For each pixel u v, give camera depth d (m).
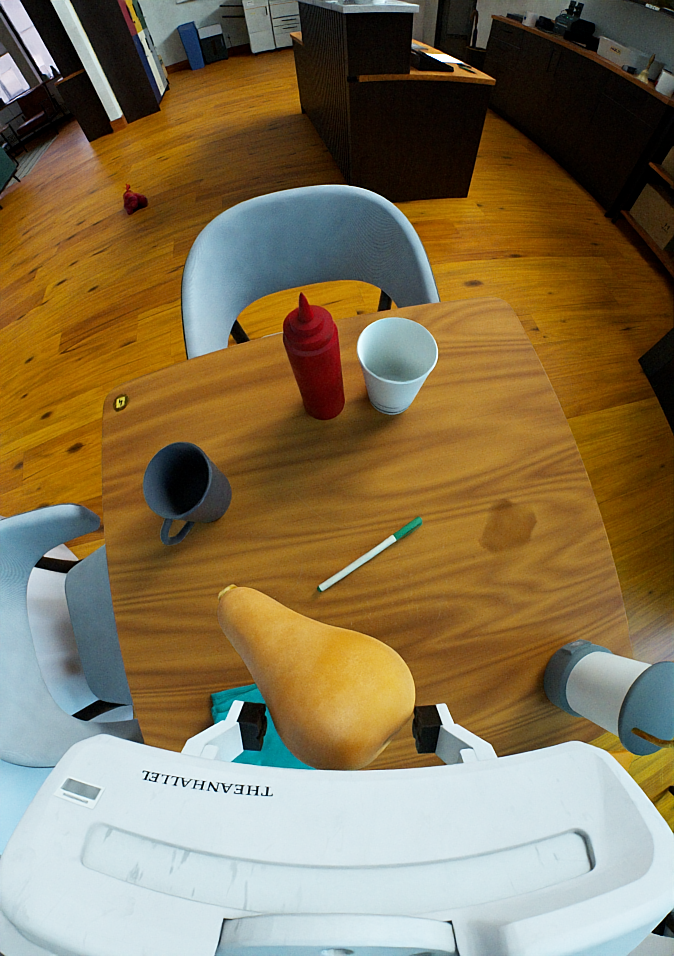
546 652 0.384
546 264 1.477
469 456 0.453
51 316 1.533
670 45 0.707
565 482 0.439
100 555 0.717
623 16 0.786
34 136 2.961
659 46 0.757
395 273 0.654
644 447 1.214
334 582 0.412
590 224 1.591
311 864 0.059
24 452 1.309
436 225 1.553
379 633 0.401
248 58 2.972
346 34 0.707
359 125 1.134
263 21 2.471
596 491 1.177
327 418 0.464
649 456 1.203
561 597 0.401
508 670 0.381
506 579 0.411
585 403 1.270
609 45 0.858
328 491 0.447
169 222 1.667
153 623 0.409
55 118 2.881
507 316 0.511
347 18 0.641
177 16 2.265
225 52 2.926
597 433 1.236
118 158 2.090
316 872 0.058
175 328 1.427
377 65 0.851
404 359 0.444
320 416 0.457
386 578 0.417
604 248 1.531
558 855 0.054
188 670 0.392
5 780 0.389
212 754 0.105
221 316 0.665
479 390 0.477
